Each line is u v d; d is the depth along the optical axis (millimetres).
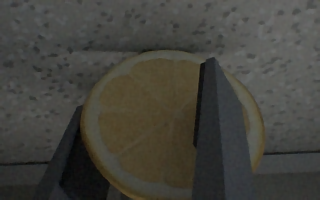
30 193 213
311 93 200
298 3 162
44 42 163
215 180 111
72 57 170
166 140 151
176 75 166
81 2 152
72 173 144
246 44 174
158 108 157
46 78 176
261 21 166
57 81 178
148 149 149
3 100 183
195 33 167
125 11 156
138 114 155
